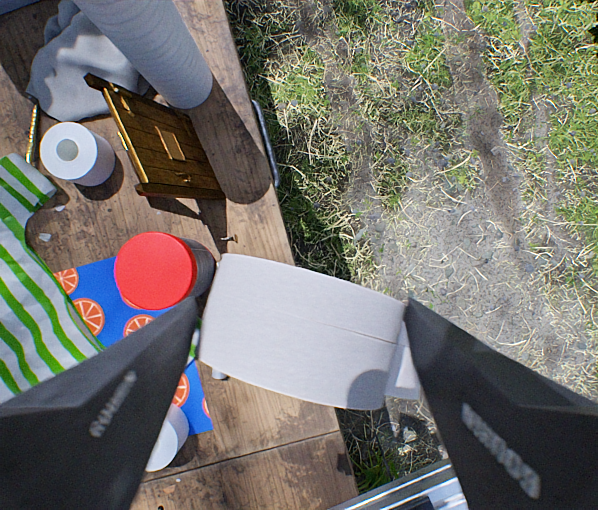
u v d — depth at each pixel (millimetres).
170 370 105
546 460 65
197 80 406
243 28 1293
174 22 329
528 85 1270
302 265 1295
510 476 75
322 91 1288
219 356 109
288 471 448
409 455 1292
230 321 110
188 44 362
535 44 1268
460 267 1282
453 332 100
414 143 1282
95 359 86
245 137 445
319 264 1294
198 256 386
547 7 1266
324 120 1289
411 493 410
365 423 1295
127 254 352
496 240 1278
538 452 67
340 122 1287
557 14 1266
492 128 1275
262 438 448
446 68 1277
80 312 452
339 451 446
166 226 449
